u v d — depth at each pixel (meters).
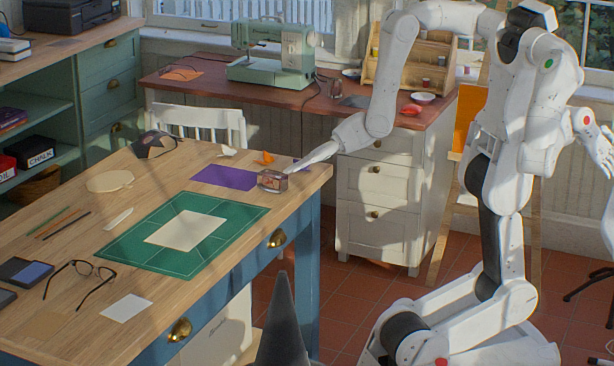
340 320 3.686
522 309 2.870
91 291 2.096
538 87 2.332
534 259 3.695
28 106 4.292
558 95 2.304
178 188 2.712
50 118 4.459
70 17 4.288
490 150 2.689
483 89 3.594
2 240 2.394
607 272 3.751
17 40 4.002
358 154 3.851
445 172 4.124
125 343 1.962
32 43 4.239
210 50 4.617
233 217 2.530
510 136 2.583
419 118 3.708
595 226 4.096
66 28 4.323
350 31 4.247
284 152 4.681
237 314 2.995
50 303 2.106
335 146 2.717
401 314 2.873
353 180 3.919
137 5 4.803
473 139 2.724
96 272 2.246
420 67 4.004
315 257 2.971
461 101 3.642
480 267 2.962
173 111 3.463
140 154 2.903
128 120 4.768
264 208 2.584
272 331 2.067
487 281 2.905
